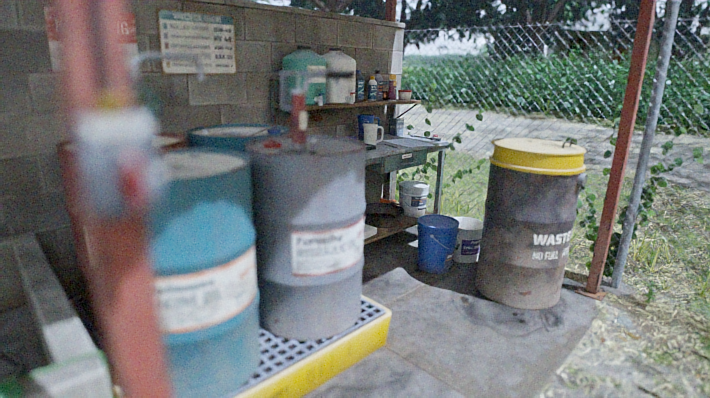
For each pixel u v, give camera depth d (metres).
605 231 2.650
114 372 0.626
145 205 0.501
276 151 1.859
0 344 1.692
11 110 1.884
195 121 2.536
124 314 0.575
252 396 1.624
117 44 0.494
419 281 2.937
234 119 2.716
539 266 2.507
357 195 1.882
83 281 1.945
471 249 3.192
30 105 1.937
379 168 2.939
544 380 1.982
